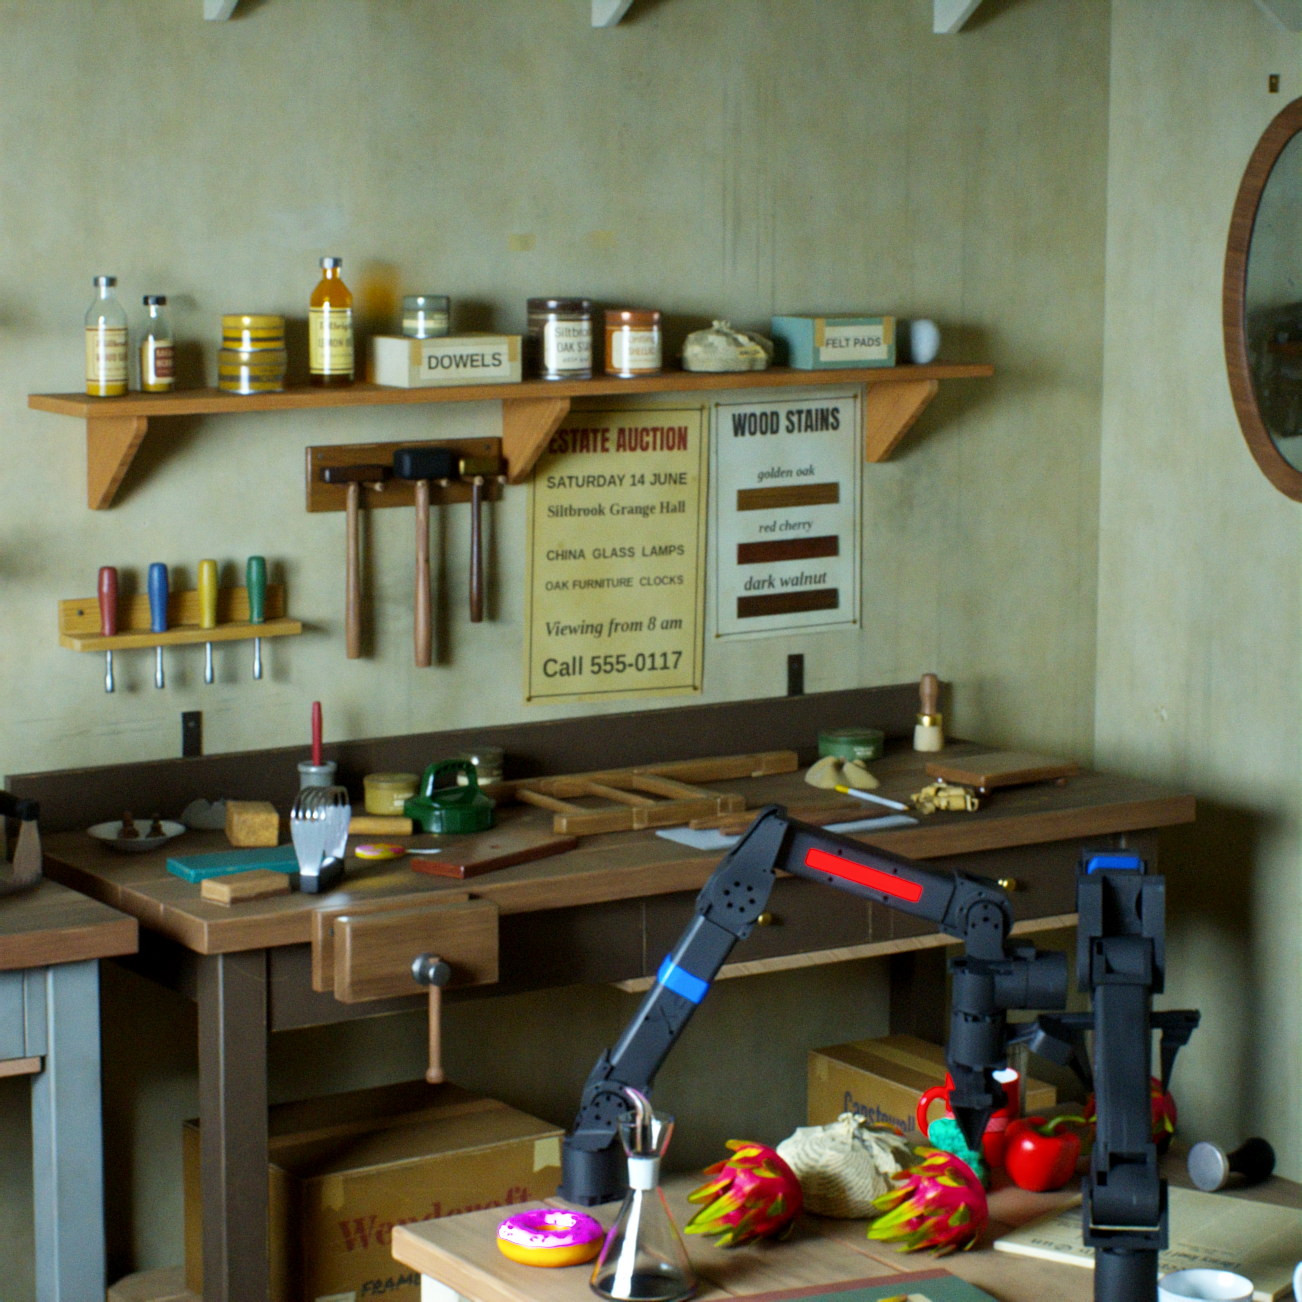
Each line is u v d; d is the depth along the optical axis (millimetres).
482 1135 5220
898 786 5655
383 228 5453
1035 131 6101
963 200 6038
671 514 5798
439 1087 5478
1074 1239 3619
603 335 5583
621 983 5154
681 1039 5949
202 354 5318
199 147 5272
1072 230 6172
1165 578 6155
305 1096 5577
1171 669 6161
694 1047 5965
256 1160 4830
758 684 5940
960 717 6178
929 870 3707
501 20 5517
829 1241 3639
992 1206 3758
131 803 5326
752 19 5764
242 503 5385
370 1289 5090
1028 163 6102
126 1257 5445
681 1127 5972
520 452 5567
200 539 5356
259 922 4740
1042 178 6122
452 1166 5143
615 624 5767
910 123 5958
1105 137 6185
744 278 5820
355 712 5536
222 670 5404
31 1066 4622
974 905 3691
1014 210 6099
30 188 5139
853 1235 3660
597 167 5643
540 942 5042
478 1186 5173
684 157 5728
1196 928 6159
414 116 5457
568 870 5024
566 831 5237
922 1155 3644
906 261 5991
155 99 5225
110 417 5155
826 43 5847
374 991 4729
